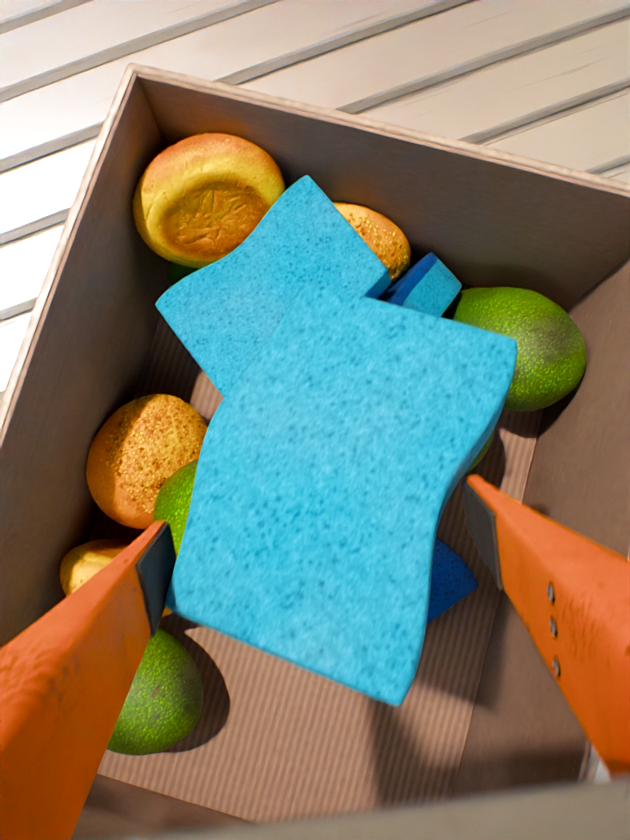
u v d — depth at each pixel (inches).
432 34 18.46
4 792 3.67
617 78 18.17
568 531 5.49
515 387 13.97
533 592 5.35
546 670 12.38
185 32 19.04
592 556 4.90
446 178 12.61
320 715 15.78
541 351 13.57
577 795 2.37
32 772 4.00
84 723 4.83
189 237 13.85
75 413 13.67
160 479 14.78
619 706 3.78
